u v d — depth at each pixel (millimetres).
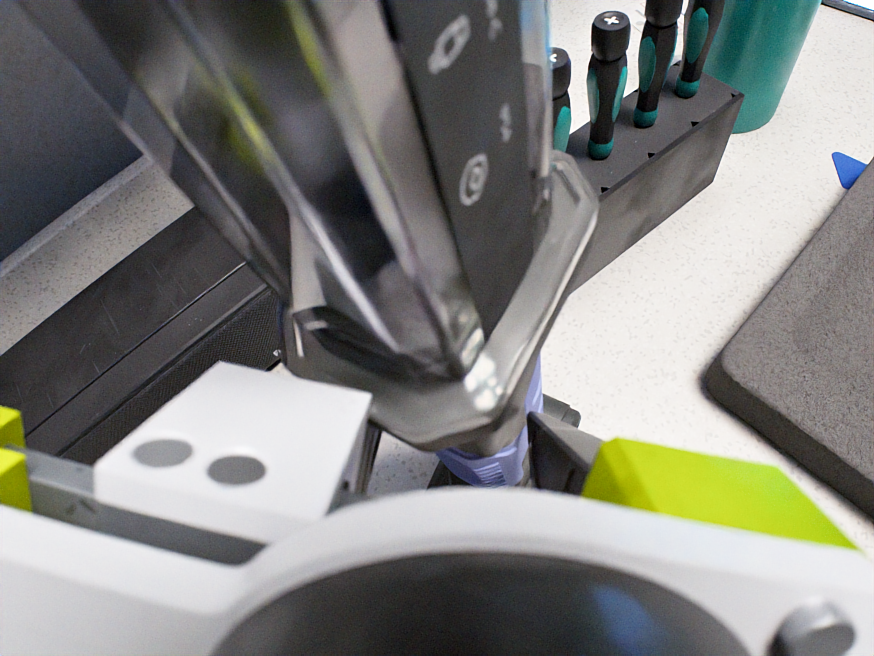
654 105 233
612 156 240
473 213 59
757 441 230
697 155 262
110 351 252
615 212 248
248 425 57
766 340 222
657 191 262
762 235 282
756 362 218
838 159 296
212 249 272
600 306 280
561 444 102
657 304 274
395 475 256
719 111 243
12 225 323
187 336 246
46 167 316
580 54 387
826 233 241
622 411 250
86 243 332
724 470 50
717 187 303
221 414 57
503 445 130
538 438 122
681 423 241
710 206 298
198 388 62
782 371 214
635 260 290
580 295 286
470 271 65
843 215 244
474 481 171
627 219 263
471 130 51
